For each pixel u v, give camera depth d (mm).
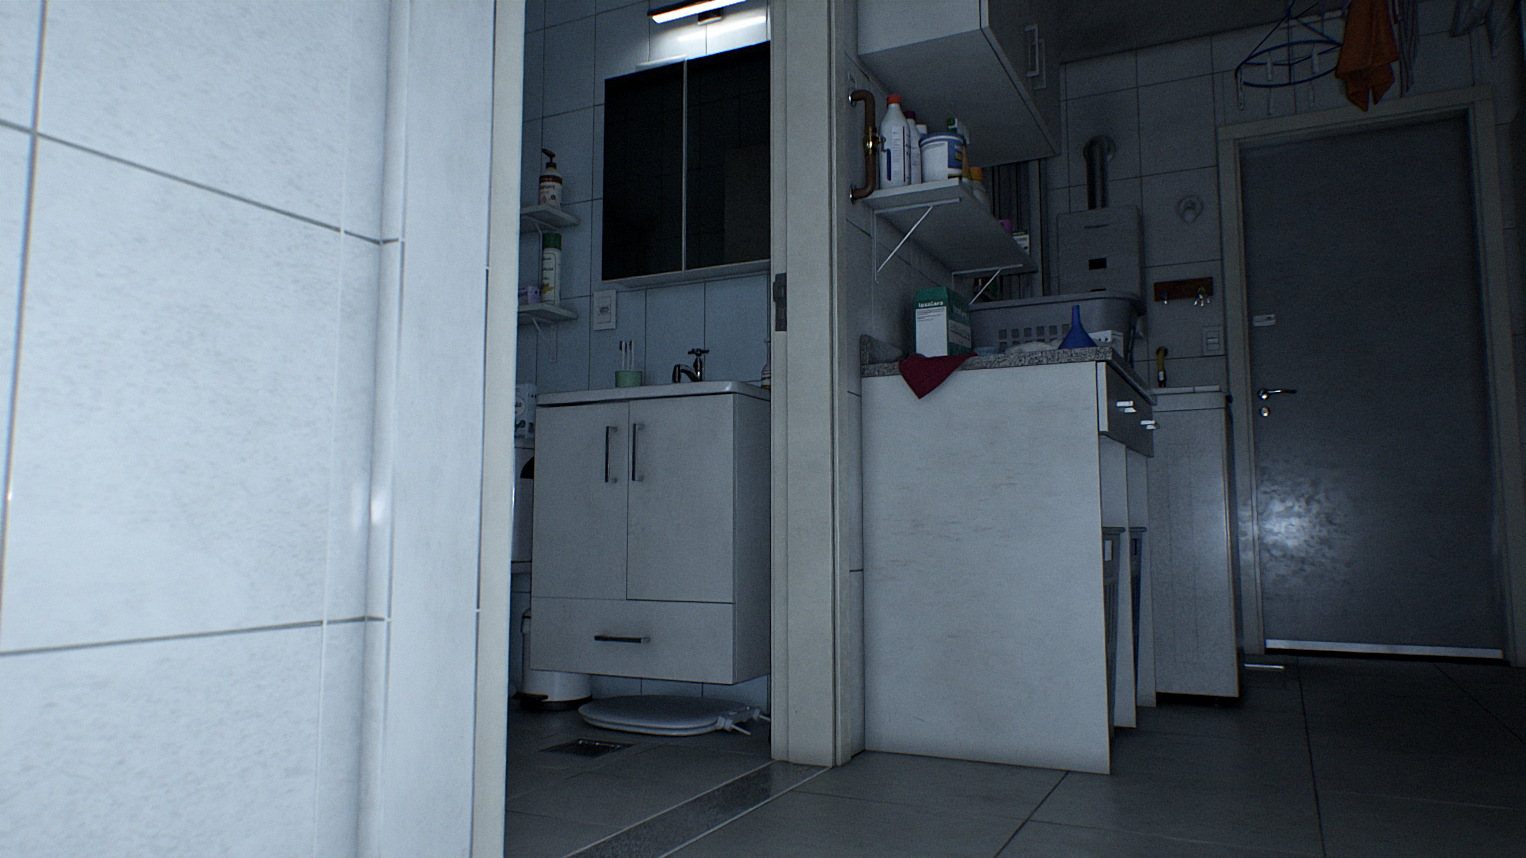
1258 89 4251
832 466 2218
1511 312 3791
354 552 1061
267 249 986
